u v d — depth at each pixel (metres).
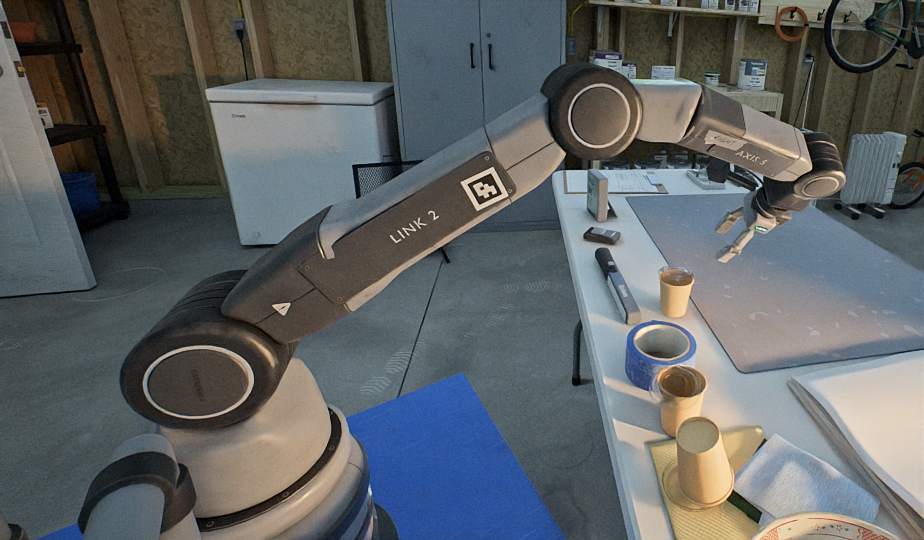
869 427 0.572
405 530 0.578
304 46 2.828
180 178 2.892
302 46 2.826
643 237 1.124
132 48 2.640
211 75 2.703
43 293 1.978
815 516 0.398
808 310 0.851
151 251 2.382
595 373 0.695
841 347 0.752
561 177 1.541
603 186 1.166
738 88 3.037
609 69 0.390
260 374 0.356
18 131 1.792
